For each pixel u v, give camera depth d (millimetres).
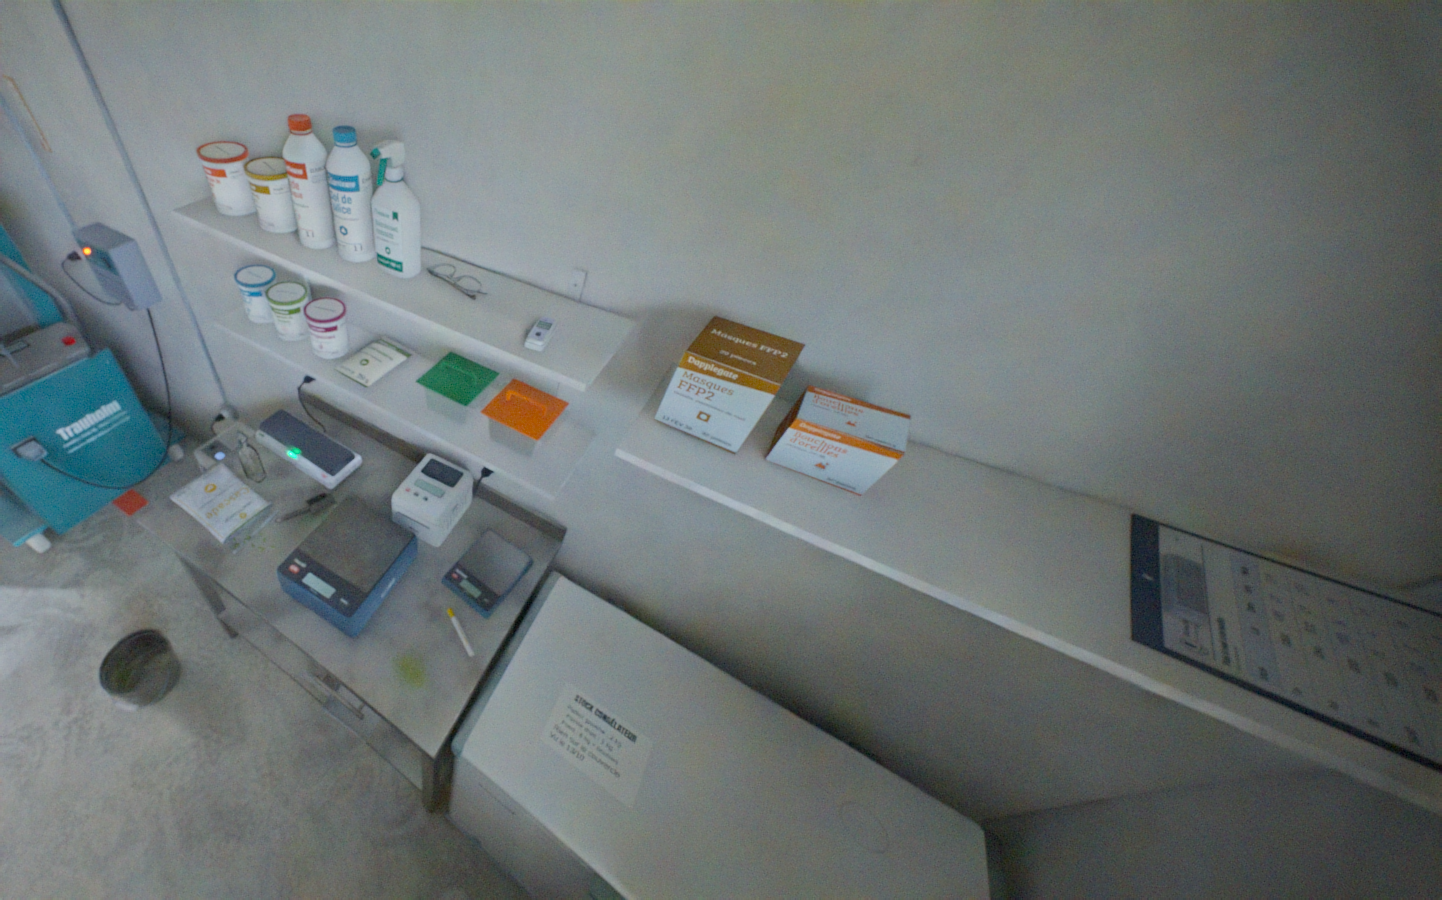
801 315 888
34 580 2464
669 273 961
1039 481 865
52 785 1950
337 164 1037
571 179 962
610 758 1243
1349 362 675
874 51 691
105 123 1653
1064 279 724
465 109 1001
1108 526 798
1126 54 618
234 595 1477
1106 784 1125
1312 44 579
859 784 1241
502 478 1614
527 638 1421
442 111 1029
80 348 2224
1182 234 666
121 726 2061
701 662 1395
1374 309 648
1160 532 791
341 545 1447
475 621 1429
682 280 956
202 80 1352
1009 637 1040
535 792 1196
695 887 1111
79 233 2050
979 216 725
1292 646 695
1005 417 836
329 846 1823
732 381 803
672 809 1188
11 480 2195
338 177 1047
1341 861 882
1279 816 945
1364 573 773
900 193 747
